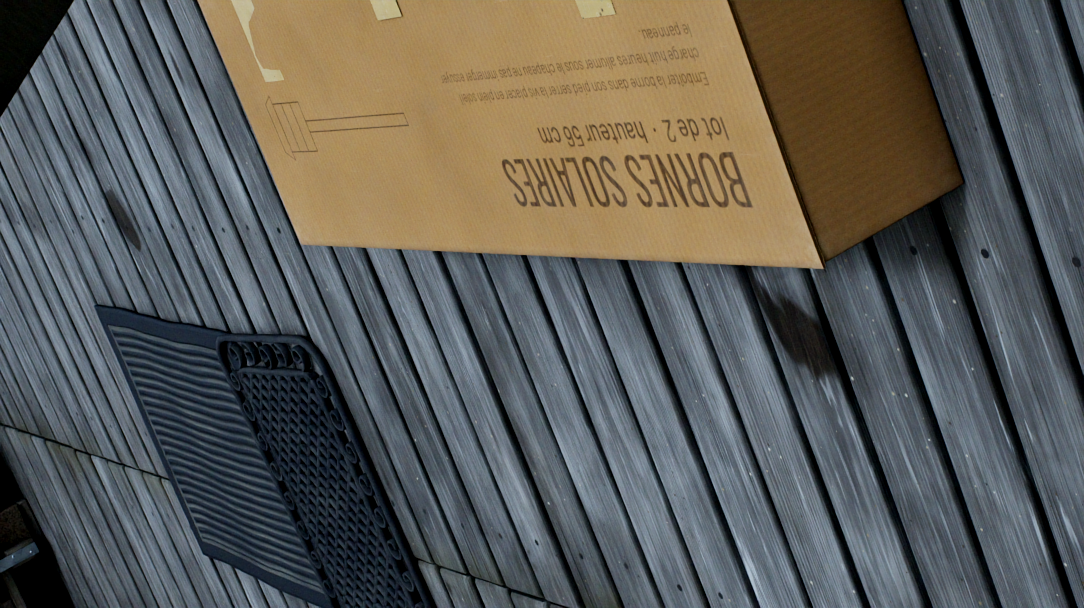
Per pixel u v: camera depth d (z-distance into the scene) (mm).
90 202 3515
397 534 2998
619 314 2202
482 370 2547
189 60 2881
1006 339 1696
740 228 1657
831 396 1943
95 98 3263
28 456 4709
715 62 1585
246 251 3035
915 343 1800
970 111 1609
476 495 2729
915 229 1730
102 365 3895
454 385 2640
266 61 2267
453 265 2479
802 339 1941
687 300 2077
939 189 1639
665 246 1761
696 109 1634
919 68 1625
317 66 2167
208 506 3715
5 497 4999
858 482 1970
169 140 3081
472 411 2619
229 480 3547
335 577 3269
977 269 1687
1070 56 1505
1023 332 1675
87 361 3963
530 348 2408
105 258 3584
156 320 3473
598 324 2259
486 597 2857
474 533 2790
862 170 1604
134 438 3938
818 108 1582
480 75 1890
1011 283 1660
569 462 2457
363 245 2275
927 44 1616
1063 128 1535
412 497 2915
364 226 2249
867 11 1599
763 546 2170
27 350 4296
